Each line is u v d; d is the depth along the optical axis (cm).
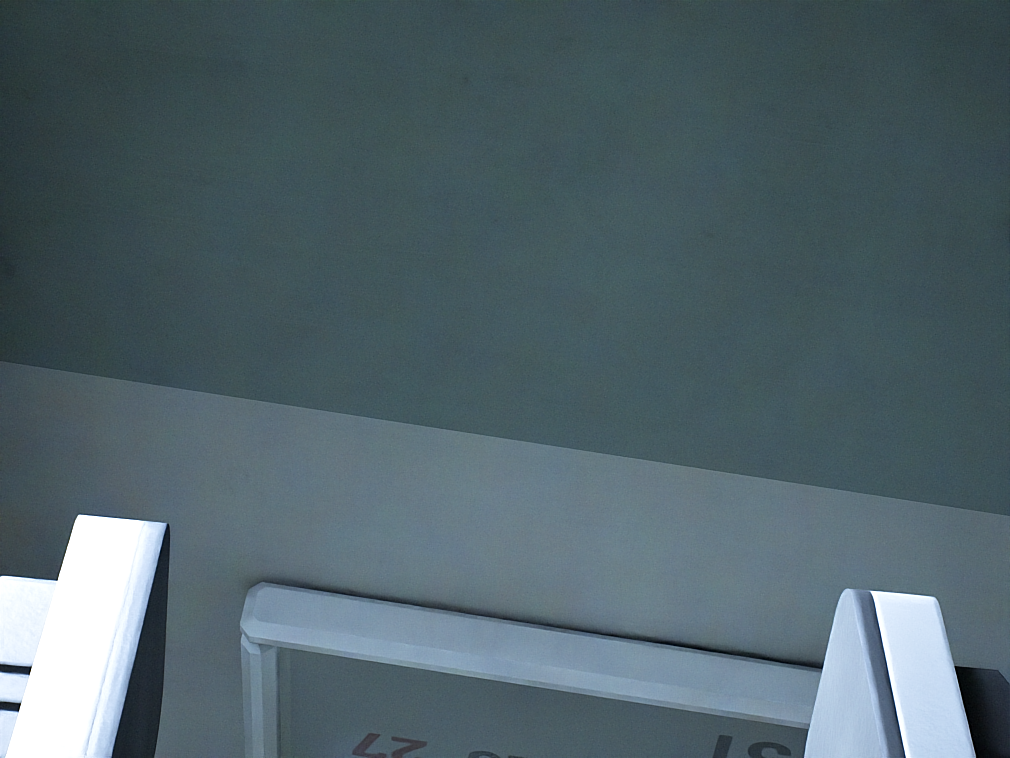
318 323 71.3
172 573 83.9
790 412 71.5
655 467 74.8
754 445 73.1
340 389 73.8
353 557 81.4
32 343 74.1
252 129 64.8
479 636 81.8
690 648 83.1
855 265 65.8
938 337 67.8
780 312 67.9
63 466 79.4
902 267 65.6
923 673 17.3
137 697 17.0
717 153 63.0
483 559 80.4
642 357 70.4
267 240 68.5
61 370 75.0
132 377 74.8
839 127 61.6
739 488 75.1
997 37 58.3
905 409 70.7
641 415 72.7
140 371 74.5
